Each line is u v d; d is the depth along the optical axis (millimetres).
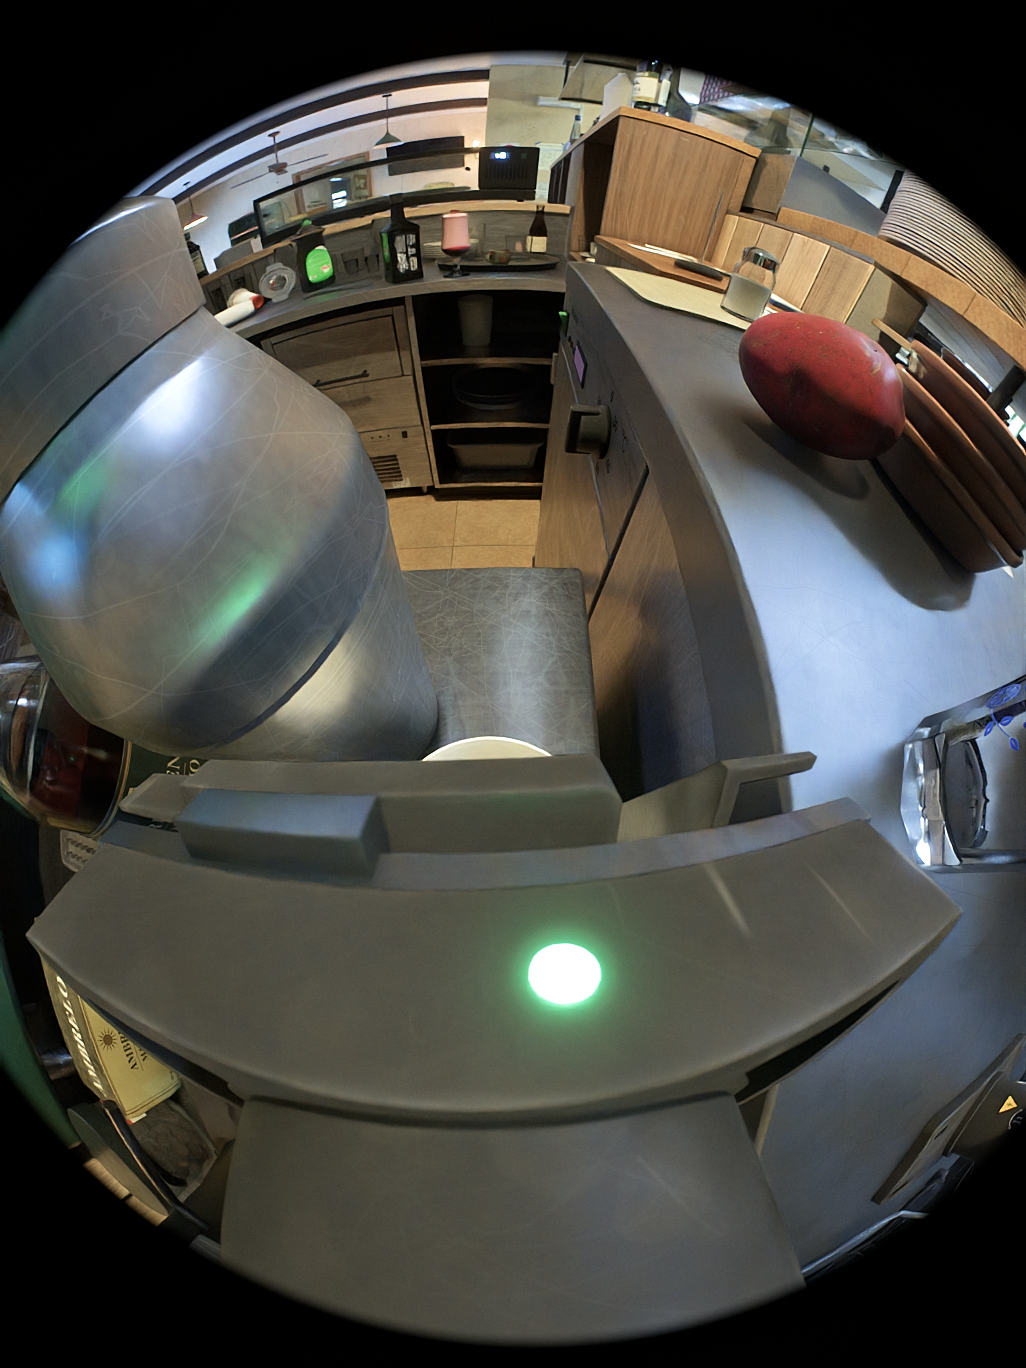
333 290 516
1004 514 74
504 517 1354
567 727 194
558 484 453
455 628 207
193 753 51
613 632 248
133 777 80
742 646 99
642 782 196
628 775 220
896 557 114
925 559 119
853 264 148
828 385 86
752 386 117
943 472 93
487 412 1034
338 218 431
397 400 917
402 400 920
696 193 250
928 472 104
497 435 1355
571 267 241
